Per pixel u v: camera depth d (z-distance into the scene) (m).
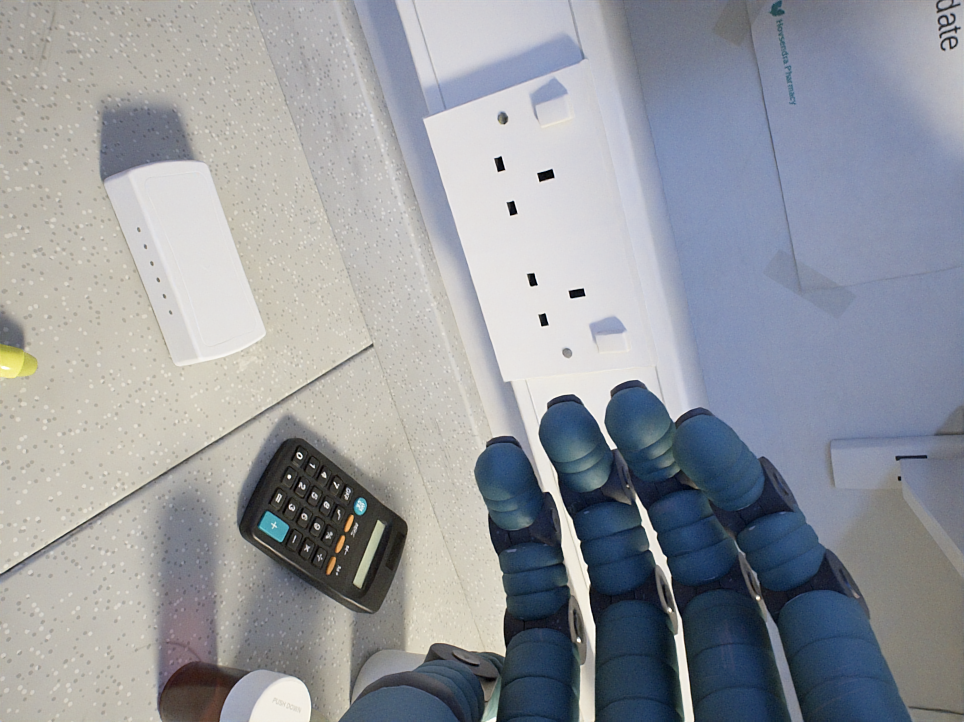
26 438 0.269
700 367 0.374
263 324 0.349
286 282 0.395
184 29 0.350
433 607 0.485
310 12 0.375
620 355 0.340
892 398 0.341
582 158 0.308
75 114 0.297
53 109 0.289
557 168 0.315
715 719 0.112
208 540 0.335
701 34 0.313
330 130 0.401
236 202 0.369
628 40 0.319
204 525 0.334
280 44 0.392
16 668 0.258
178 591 0.318
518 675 0.139
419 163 0.407
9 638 0.257
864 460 0.348
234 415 0.355
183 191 0.315
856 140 0.301
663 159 0.344
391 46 0.384
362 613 0.423
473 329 0.439
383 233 0.414
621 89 0.302
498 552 0.159
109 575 0.291
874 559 0.381
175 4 0.347
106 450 0.296
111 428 0.298
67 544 0.278
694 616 0.132
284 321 0.391
